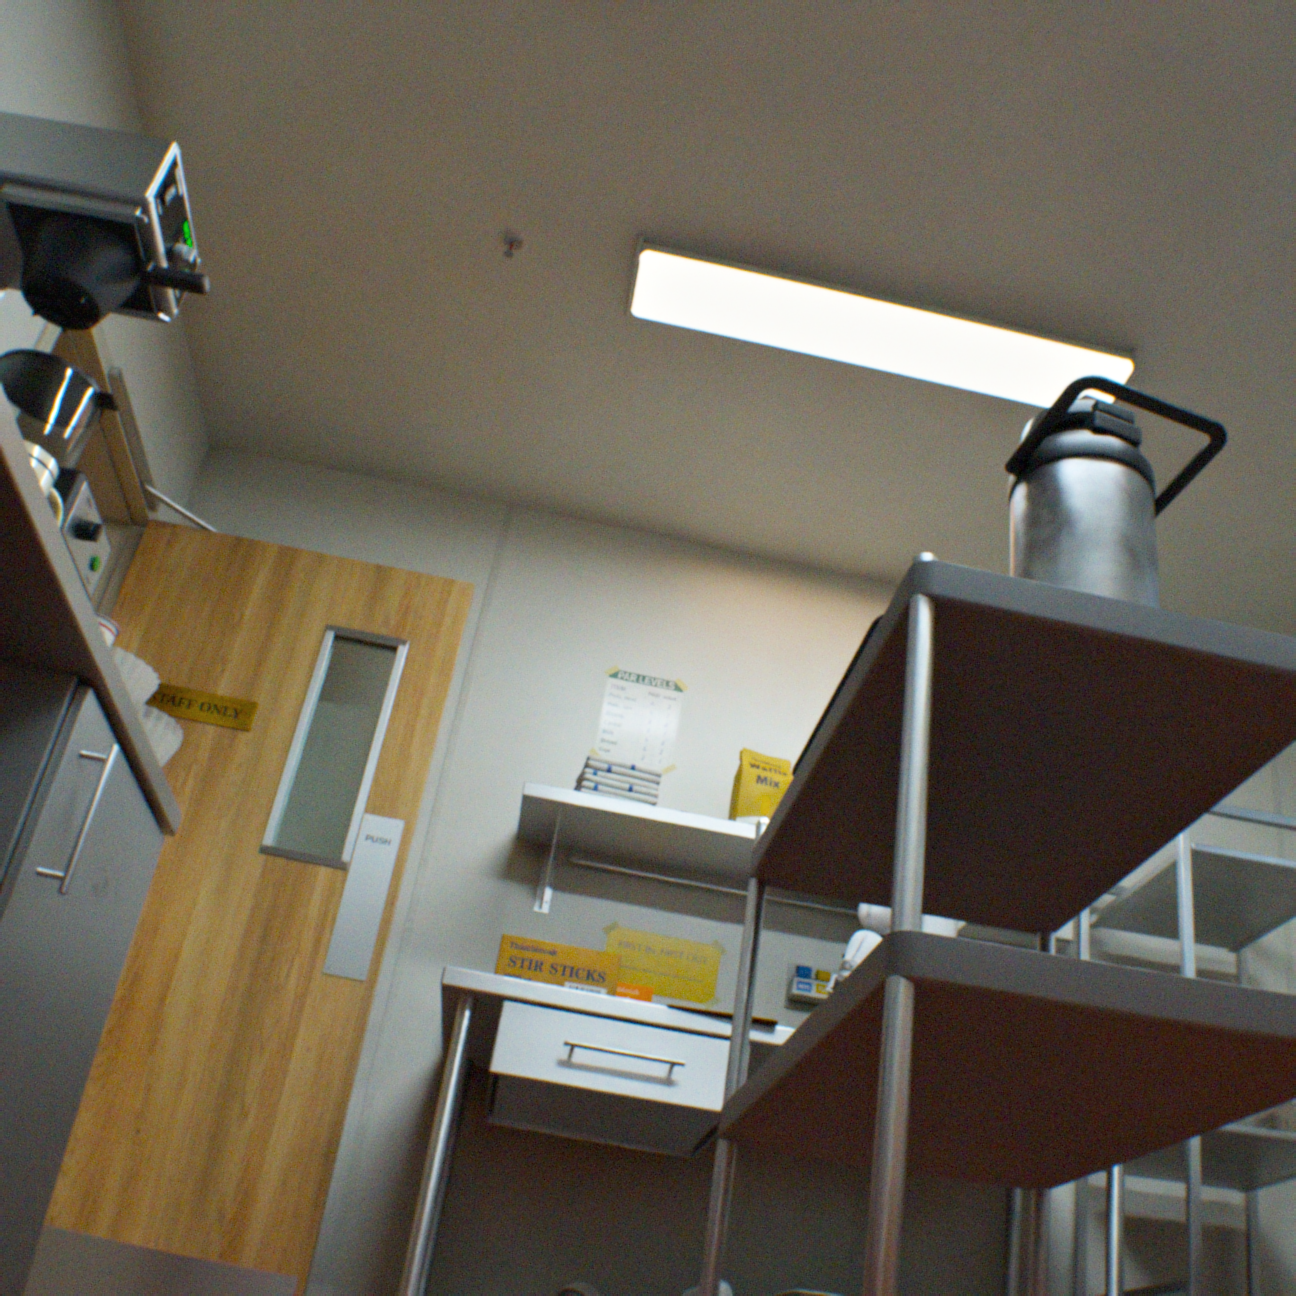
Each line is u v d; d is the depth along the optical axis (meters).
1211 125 2.588
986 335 3.090
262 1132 2.844
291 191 3.085
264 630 3.430
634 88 2.723
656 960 3.442
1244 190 2.708
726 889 3.530
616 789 3.411
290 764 3.263
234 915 3.065
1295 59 2.429
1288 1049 1.055
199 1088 2.867
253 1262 2.714
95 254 1.858
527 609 3.887
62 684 1.644
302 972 3.027
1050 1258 3.217
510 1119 3.038
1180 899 3.037
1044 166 2.741
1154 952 3.662
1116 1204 2.650
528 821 3.431
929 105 2.658
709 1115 2.695
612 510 4.003
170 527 3.533
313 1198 2.796
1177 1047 1.084
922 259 3.010
